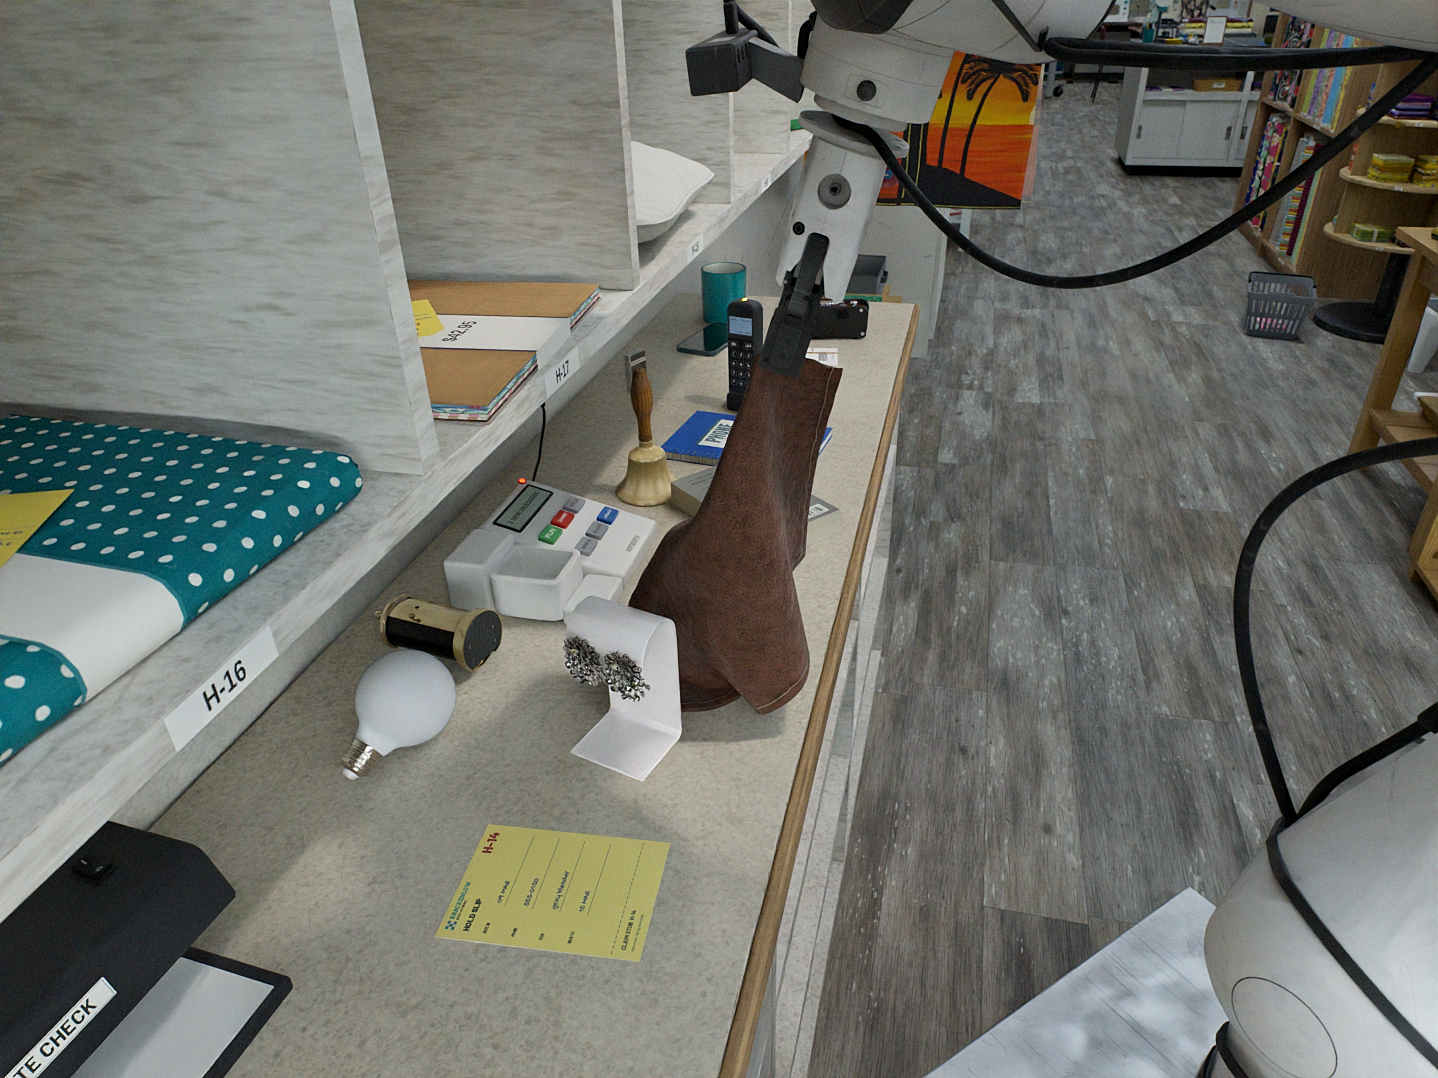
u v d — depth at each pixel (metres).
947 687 2.278
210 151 0.445
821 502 1.098
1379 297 4.338
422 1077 0.564
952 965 1.644
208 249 0.472
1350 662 2.324
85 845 0.563
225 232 0.465
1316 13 0.355
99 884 0.537
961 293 5.018
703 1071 0.563
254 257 0.468
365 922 0.658
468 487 1.182
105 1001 0.501
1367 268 4.707
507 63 0.733
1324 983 0.370
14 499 0.434
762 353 0.714
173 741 0.354
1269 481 3.138
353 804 0.752
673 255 0.898
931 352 4.260
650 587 0.845
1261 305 4.538
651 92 1.050
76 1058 0.485
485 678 0.884
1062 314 4.681
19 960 0.497
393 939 0.646
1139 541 2.832
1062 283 0.541
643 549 1.046
